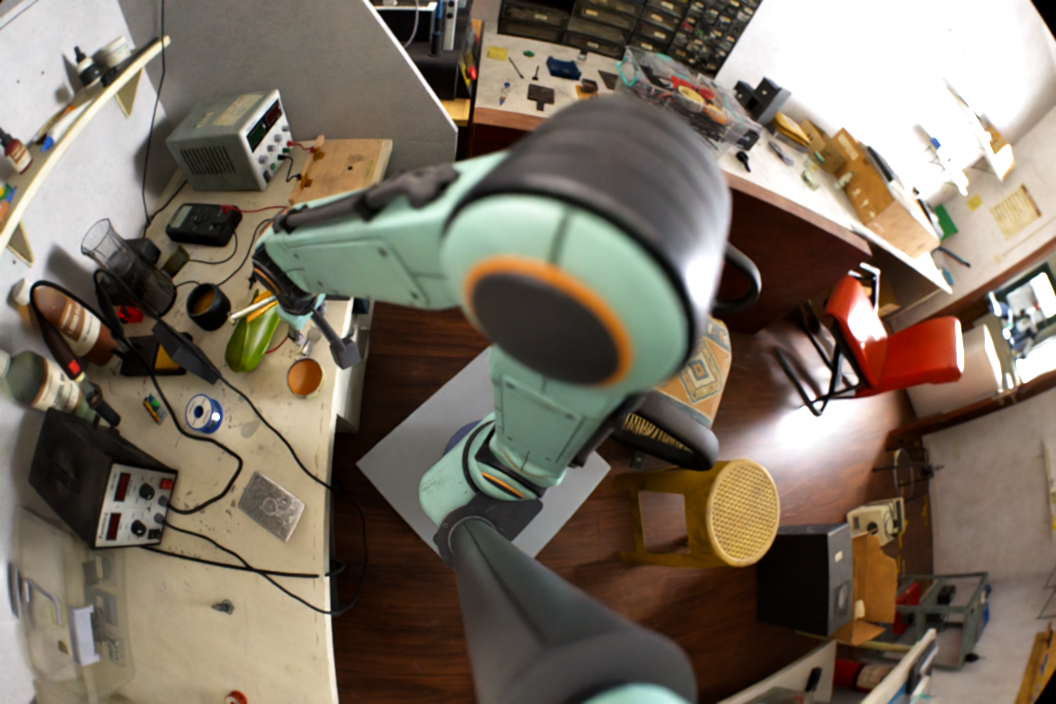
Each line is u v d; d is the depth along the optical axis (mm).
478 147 768
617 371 76
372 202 107
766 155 1096
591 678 57
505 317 78
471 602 126
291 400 471
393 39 485
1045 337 1568
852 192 1247
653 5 888
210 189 558
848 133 1191
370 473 576
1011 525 815
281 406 464
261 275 233
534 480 293
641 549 1055
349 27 442
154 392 415
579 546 1166
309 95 558
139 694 211
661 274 59
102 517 225
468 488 430
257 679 303
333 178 622
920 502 1604
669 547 1216
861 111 1176
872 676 768
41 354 267
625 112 70
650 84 812
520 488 314
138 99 373
